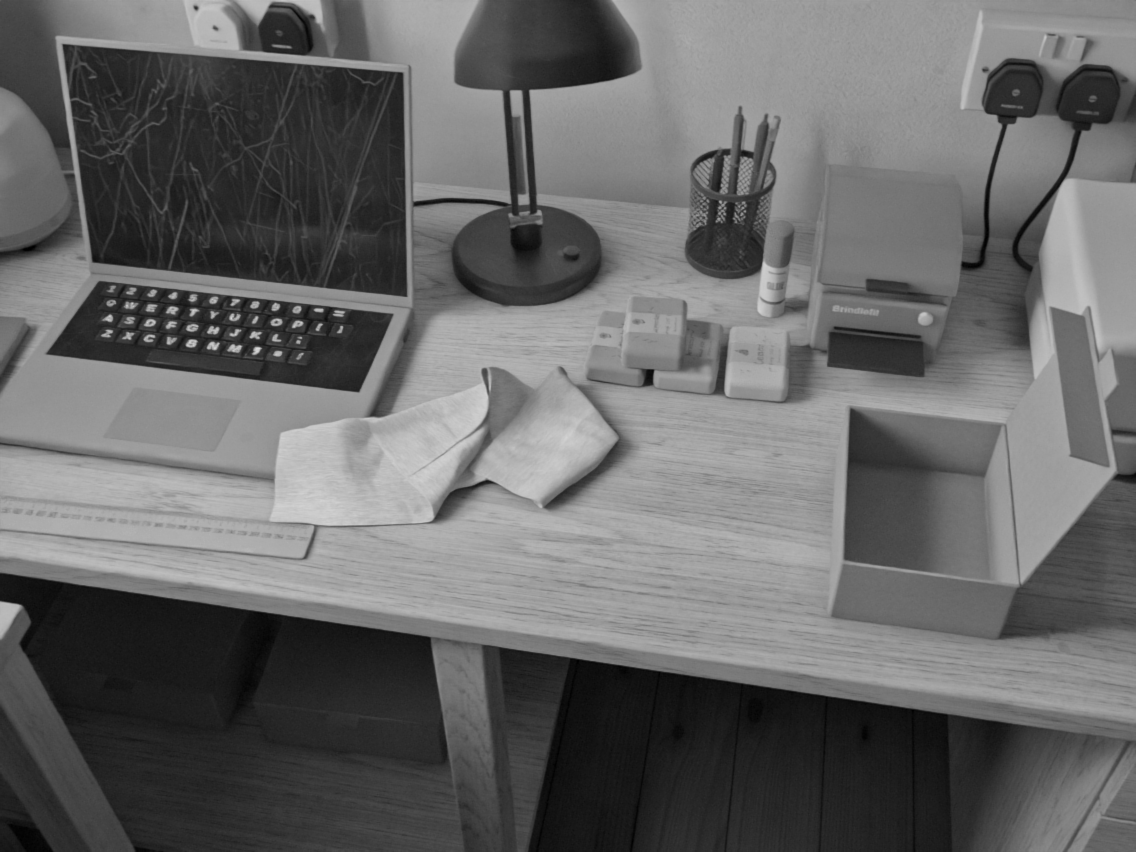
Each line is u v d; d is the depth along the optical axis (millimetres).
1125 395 954
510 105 1143
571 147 1301
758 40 1179
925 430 997
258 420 1062
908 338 1101
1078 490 816
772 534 985
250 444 1041
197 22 1213
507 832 1225
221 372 1105
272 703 1430
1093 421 808
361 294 1167
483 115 1294
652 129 1268
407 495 1008
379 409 1092
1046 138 1195
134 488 1029
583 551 975
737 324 1167
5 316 1171
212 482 1033
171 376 1102
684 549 976
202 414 1067
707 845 1582
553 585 952
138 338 1139
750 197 1149
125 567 970
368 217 1131
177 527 995
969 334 1153
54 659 1477
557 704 1526
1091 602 934
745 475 1031
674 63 1212
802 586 948
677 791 1635
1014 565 880
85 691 1497
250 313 1163
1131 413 965
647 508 1006
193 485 1031
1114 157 1196
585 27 832
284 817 1425
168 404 1077
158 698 1475
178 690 1452
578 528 992
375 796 1442
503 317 1179
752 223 1192
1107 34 1080
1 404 1080
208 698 1453
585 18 834
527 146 1167
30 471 1045
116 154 1148
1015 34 1095
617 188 1327
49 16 1306
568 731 1701
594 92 1251
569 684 1754
